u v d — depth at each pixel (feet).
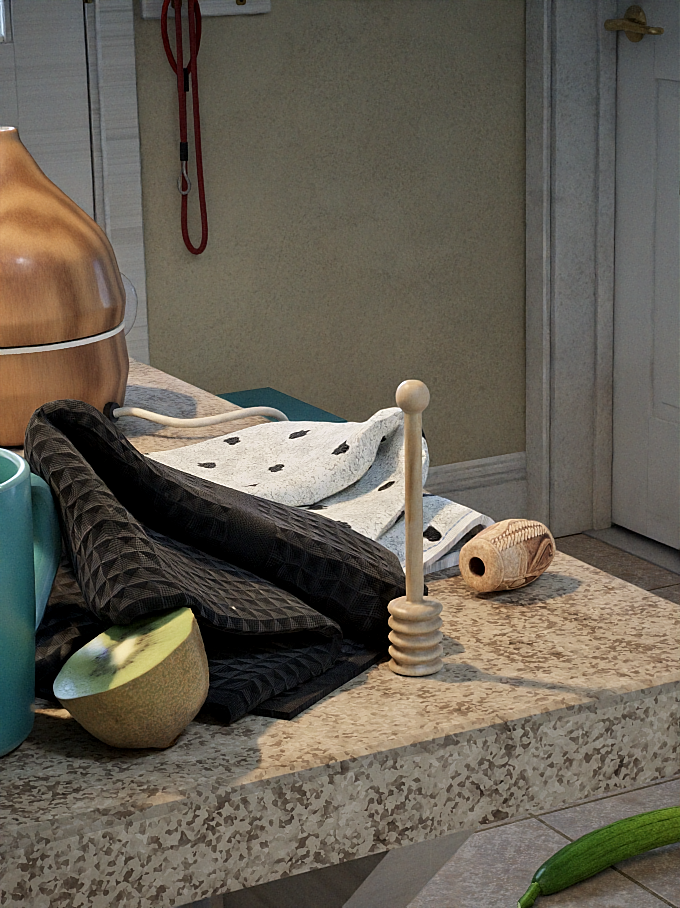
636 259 12.673
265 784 2.357
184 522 2.648
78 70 11.308
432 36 12.271
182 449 3.260
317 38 11.924
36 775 2.368
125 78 11.377
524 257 12.905
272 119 11.901
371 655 2.675
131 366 4.316
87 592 2.515
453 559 3.036
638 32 12.047
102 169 11.468
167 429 3.823
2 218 3.662
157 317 11.829
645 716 2.595
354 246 12.327
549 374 12.907
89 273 3.707
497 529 2.904
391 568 2.812
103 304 3.731
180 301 11.875
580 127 12.576
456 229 12.632
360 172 12.240
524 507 13.257
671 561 12.613
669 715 2.613
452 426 12.923
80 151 11.412
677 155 12.205
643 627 2.782
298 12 11.834
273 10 11.759
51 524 2.594
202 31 11.586
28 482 2.385
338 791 2.403
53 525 2.596
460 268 12.704
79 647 2.565
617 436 13.105
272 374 12.254
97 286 3.722
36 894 2.247
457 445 12.971
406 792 2.448
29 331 3.643
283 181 12.018
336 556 2.682
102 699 2.336
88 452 2.705
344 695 2.577
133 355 11.752
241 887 2.369
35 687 2.594
